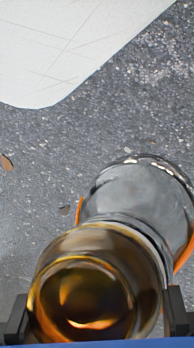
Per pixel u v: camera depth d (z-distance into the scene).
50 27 0.407
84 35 0.405
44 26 0.407
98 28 0.398
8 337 0.223
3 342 0.221
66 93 0.448
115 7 0.383
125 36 0.398
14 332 0.223
